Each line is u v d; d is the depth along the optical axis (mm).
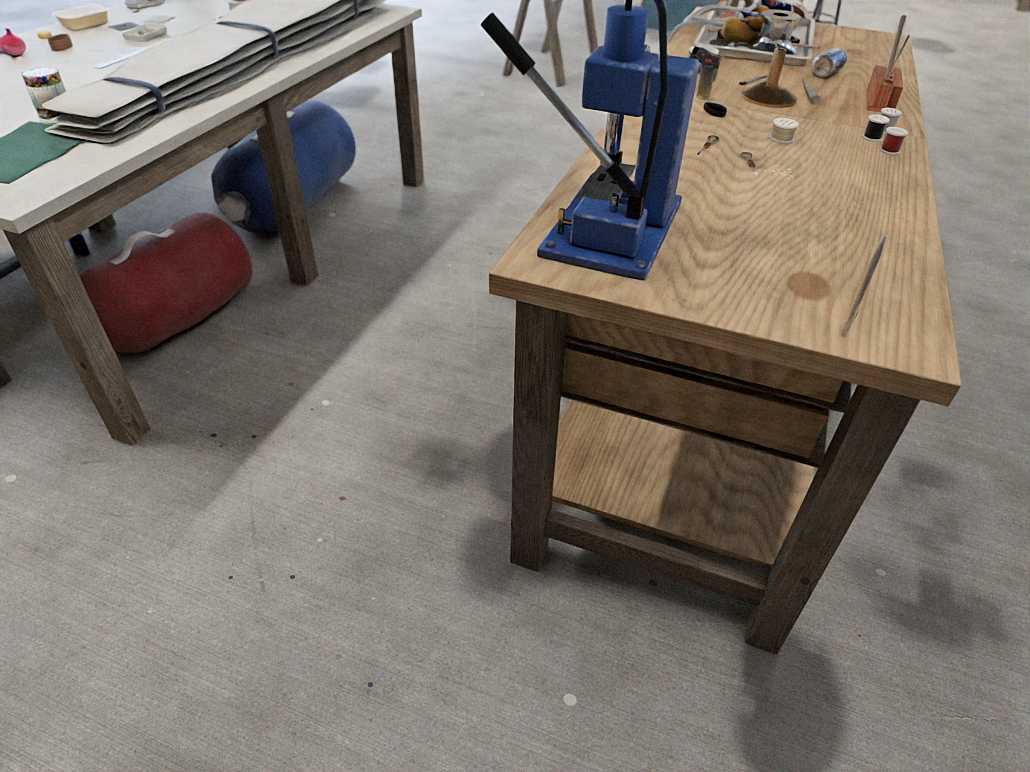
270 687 1558
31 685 1543
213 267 2399
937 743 1501
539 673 1601
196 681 1563
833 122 1772
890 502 2002
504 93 4378
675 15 5437
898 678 1610
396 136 3838
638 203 1164
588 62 1152
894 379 1051
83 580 1744
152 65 2043
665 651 1648
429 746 1474
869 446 1180
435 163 3594
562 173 3544
